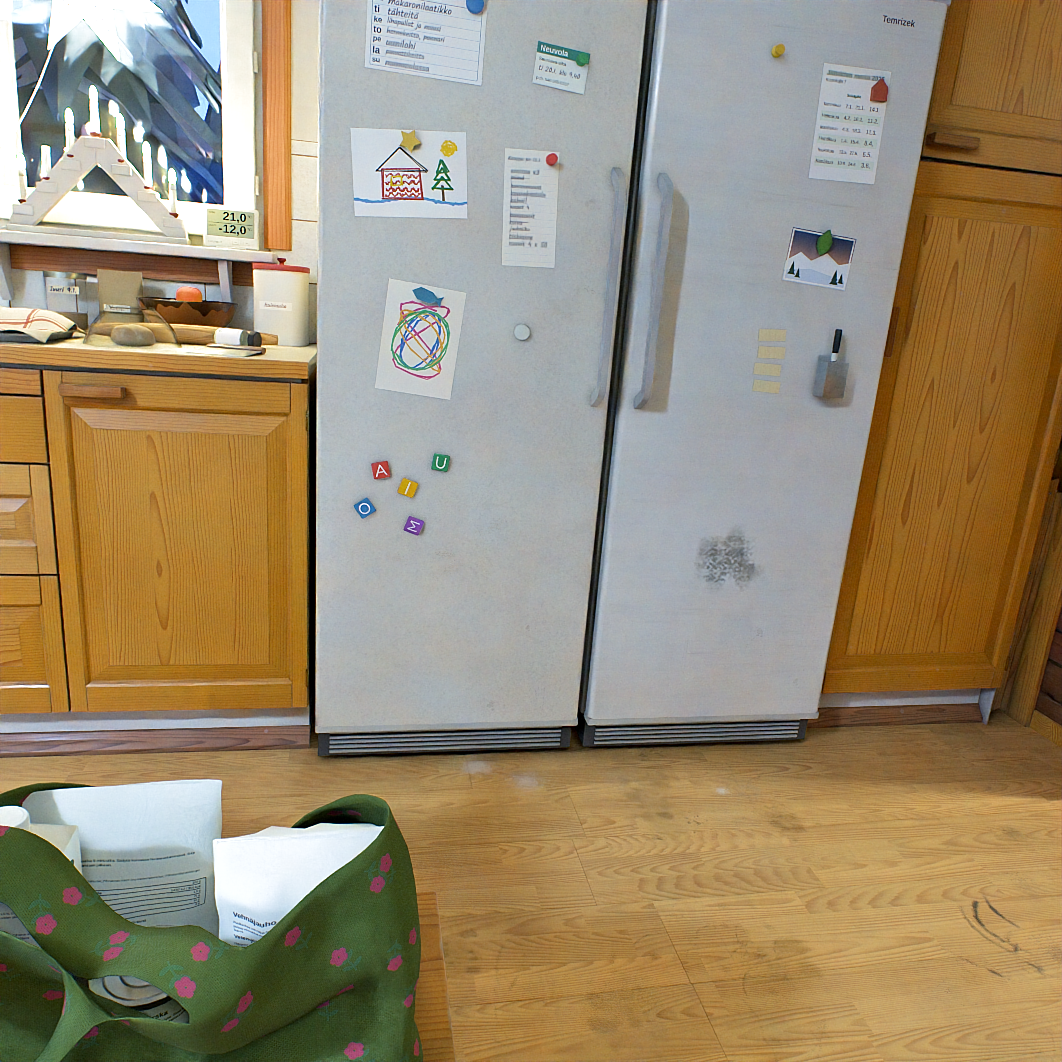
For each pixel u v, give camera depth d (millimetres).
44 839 541
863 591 2070
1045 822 1846
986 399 1983
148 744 1847
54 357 1537
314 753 1899
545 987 1295
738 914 1487
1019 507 2092
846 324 1752
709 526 1824
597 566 1871
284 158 2036
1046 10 1748
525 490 1720
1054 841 1777
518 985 1295
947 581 2110
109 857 641
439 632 1772
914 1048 1233
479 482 1696
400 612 1743
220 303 1915
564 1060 1171
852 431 1825
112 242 1924
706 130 1586
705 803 1821
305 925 539
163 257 2046
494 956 1349
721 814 1785
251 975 502
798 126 1617
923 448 1988
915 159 1680
